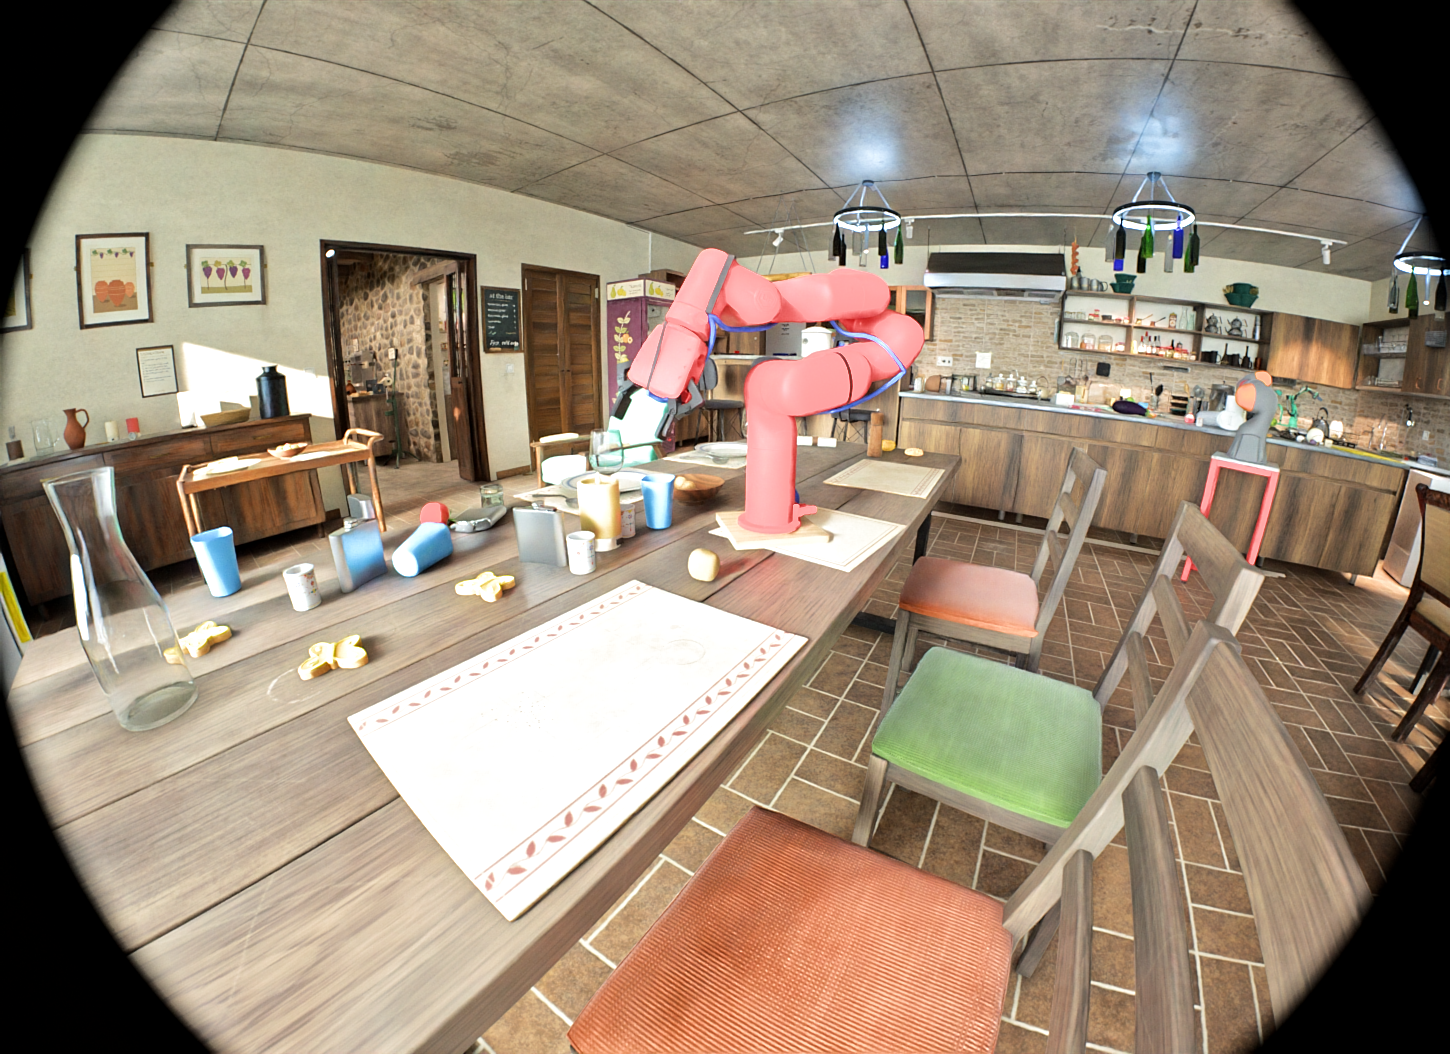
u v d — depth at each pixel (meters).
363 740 0.364
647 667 0.511
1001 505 3.439
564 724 0.417
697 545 0.882
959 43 1.795
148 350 1.968
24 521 1.277
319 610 0.581
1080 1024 0.229
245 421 2.326
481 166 3.326
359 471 4.922
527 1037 0.591
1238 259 3.848
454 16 1.558
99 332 1.694
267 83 1.624
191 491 1.199
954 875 0.929
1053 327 5.247
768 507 0.900
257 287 2.475
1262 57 1.180
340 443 1.959
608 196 4.332
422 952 0.209
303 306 2.783
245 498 2.367
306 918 0.207
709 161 3.547
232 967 0.160
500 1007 0.207
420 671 0.480
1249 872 0.162
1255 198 2.471
